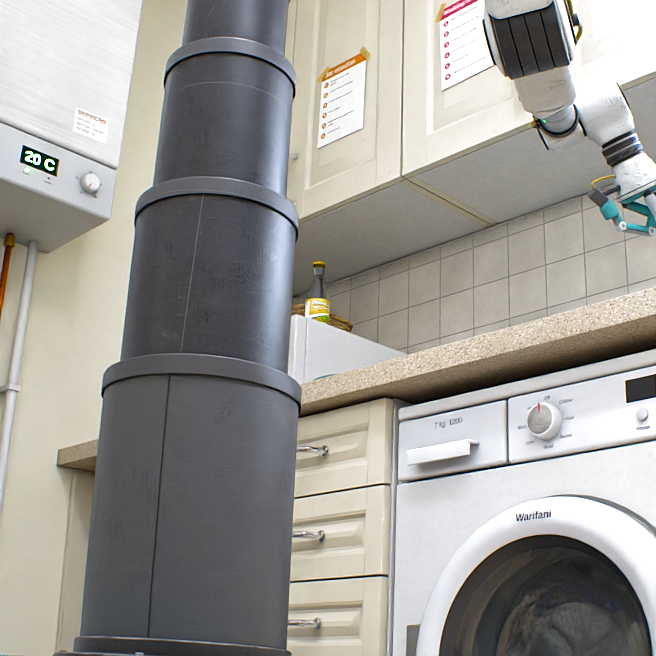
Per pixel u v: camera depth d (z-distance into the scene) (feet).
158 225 2.807
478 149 6.881
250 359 2.692
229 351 2.666
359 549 5.455
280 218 2.884
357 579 5.387
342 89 8.012
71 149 7.297
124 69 7.766
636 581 4.144
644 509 4.370
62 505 7.668
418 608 5.120
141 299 2.761
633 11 6.132
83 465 7.646
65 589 7.449
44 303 7.928
